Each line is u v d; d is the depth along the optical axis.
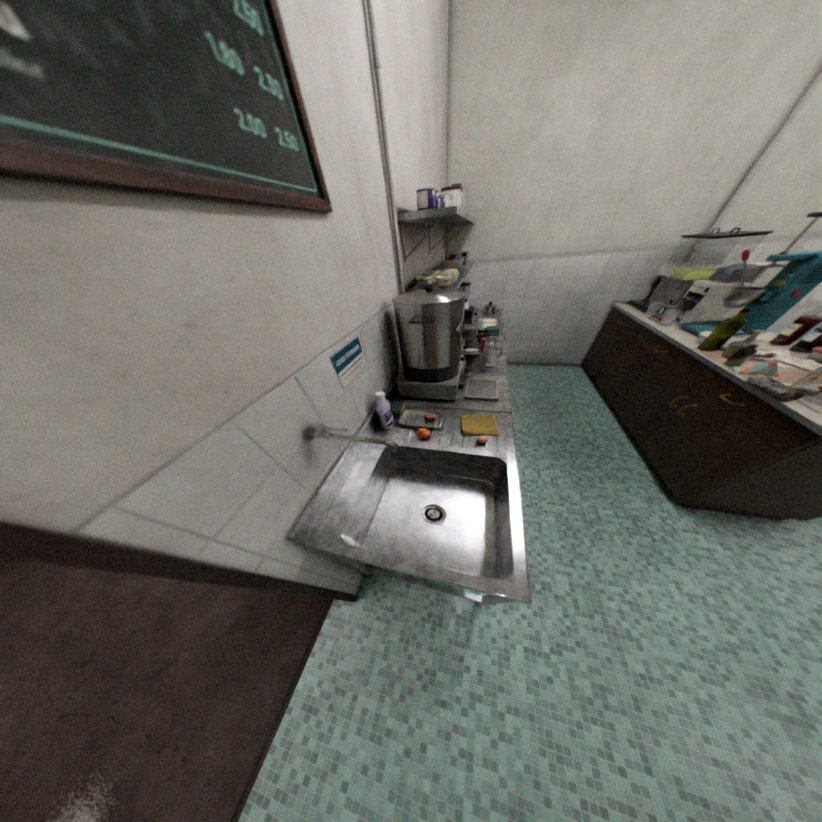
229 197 0.378
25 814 0.791
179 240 0.337
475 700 0.905
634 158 1.678
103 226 0.270
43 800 0.810
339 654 1.039
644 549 1.268
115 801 0.797
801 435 0.919
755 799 0.711
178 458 0.368
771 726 0.807
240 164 0.394
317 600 1.206
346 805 0.757
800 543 1.231
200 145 0.339
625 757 0.784
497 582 0.596
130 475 0.320
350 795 0.770
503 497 0.865
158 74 0.290
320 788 0.785
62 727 0.937
